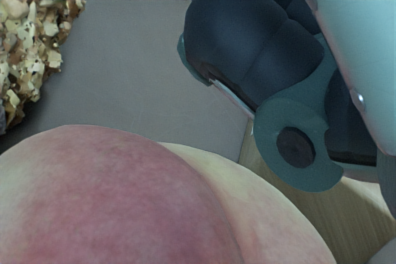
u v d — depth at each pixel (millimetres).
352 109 117
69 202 163
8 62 227
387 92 86
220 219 168
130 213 161
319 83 121
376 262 307
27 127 258
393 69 85
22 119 259
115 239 158
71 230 160
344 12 85
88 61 282
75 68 278
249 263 175
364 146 116
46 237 160
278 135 123
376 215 280
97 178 166
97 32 289
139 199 163
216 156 192
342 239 288
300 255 181
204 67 126
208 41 123
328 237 289
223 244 165
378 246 287
